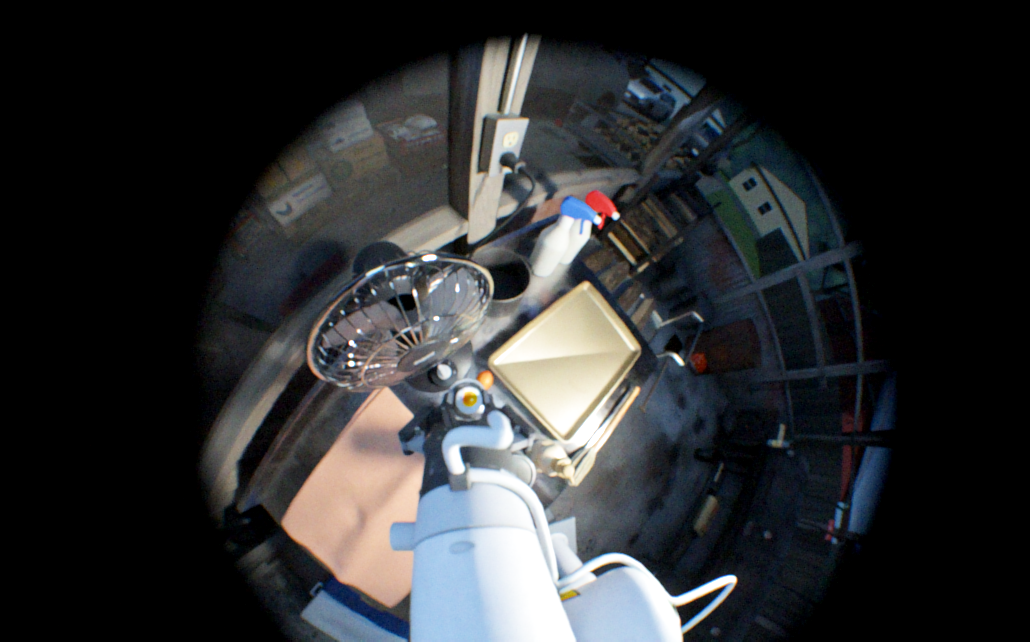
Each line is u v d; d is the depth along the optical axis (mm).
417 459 431
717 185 5837
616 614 70
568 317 597
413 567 65
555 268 612
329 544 317
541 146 1751
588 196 376
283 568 598
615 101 1876
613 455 1711
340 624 502
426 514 84
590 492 1614
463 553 66
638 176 680
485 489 99
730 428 2184
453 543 69
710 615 825
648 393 1901
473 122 158
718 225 1243
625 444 1764
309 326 259
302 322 251
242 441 185
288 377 257
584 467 535
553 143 1836
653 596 74
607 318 648
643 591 78
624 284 1085
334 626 479
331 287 276
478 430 73
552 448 446
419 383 446
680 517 2067
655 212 1014
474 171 256
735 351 1523
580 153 1994
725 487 2338
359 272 171
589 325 621
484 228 452
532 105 1829
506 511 93
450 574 57
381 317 153
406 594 378
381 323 164
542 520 117
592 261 924
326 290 271
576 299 612
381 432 415
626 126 1417
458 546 69
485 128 173
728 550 1176
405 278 189
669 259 1948
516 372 533
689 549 2071
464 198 325
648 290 2040
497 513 89
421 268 512
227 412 160
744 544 1085
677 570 1918
